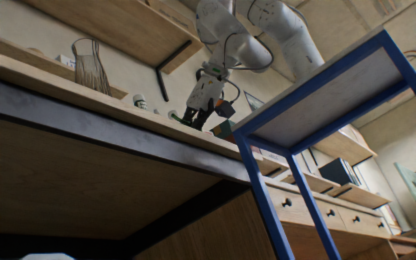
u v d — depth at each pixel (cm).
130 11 228.4
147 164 116.9
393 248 269.2
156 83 263.9
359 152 514.3
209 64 121.4
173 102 267.8
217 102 123.7
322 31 477.0
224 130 261.8
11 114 71.9
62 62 173.1
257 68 119.0
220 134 262.6
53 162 102.0
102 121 89.9
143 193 132.3
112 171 114.4
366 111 120.2
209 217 153.3
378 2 390.3
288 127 119.5
